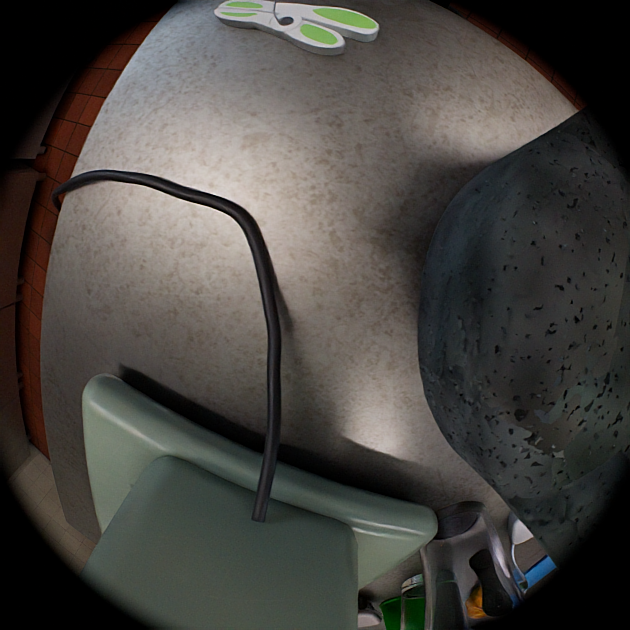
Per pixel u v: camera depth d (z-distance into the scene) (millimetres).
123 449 164
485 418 83
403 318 172
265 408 196
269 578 110
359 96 135
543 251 66
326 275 167
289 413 196
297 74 132
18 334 1284
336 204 155
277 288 171
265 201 157
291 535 140
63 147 935
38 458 1580
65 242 170
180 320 181
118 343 190
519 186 73
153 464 147
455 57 119
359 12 113
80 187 157
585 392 58
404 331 174
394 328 174
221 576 101
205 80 134
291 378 188
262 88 136
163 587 81
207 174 154
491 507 220
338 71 130
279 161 150
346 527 164
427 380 135
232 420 201
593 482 55
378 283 167
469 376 91
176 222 163
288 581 112
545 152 68
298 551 132
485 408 82
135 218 163
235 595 94
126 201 160
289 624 87
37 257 1117
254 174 153
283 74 132
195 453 164
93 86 834
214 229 163
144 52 124
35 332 1260
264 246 165
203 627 71
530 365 68
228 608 86
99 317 185
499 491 87
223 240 165
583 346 58
